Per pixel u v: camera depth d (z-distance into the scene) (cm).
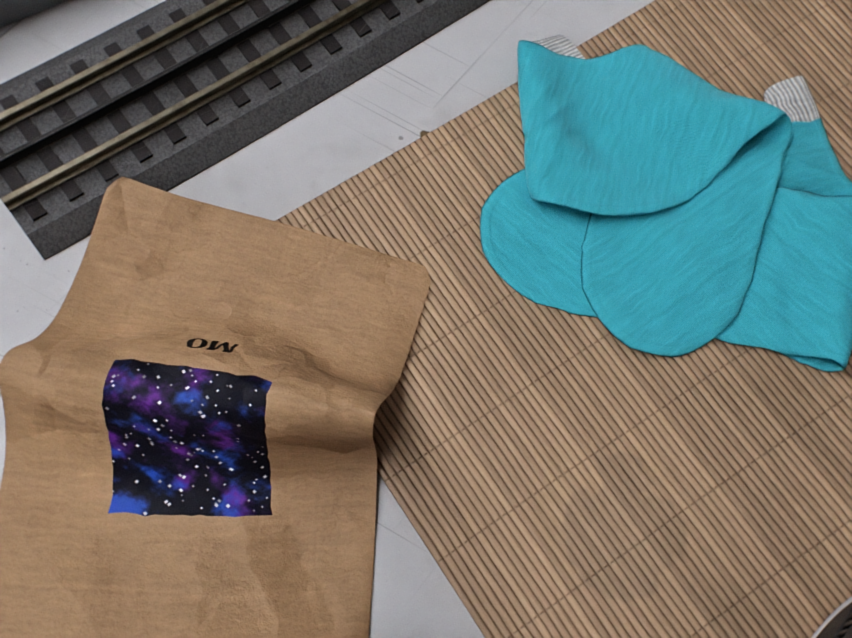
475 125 47.4
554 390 43.2
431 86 48.5
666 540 41.4
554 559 40.9
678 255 44.6
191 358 39.7
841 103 48.7
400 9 48.8
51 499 40.9
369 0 47.9
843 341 43.4
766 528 41.8
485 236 45.1
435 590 40.7
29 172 44.8
